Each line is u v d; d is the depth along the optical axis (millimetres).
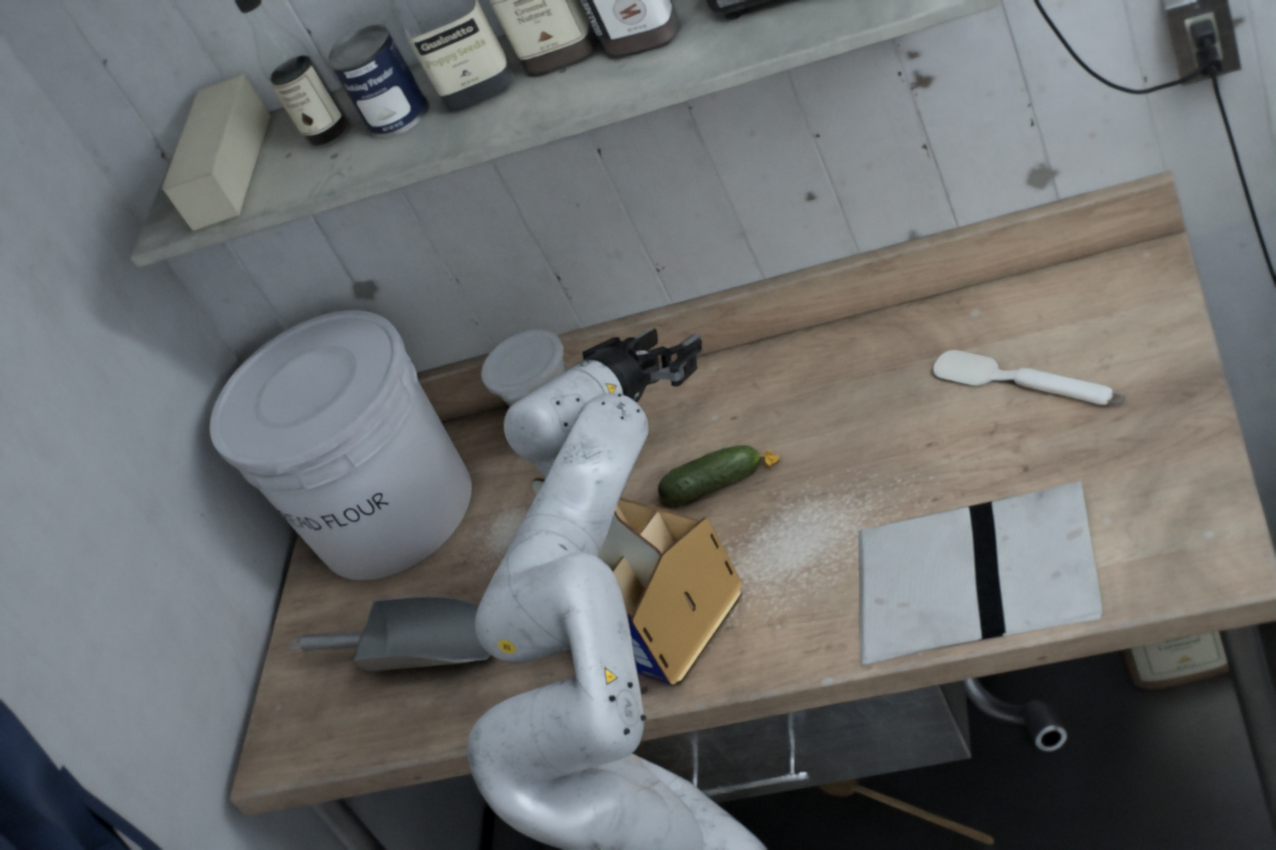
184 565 2412
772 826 2765
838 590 2171
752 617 2194
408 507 2447
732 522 2323
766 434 2416
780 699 2103
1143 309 2308
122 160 2435
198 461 2508
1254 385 2600
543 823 1651
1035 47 2229
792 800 2785
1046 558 2079
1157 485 2095
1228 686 2630
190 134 2240
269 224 2174
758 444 2408
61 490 2195
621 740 1604
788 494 2320
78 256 2349
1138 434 2162
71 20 2285
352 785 2281
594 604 1639
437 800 2955
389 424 2375
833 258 2481
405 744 2268
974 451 2246
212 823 2330
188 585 2410
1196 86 2255
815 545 2237
